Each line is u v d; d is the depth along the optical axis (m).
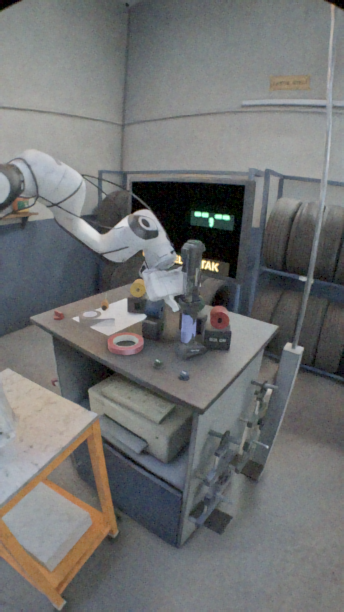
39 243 3.068
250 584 0.974
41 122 2.574
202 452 0.910
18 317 3.095
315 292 2.743
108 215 3.212
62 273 3.446
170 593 0.943
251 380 1.153
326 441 1.813
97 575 0.993
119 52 2.936
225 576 1.017
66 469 1.554
